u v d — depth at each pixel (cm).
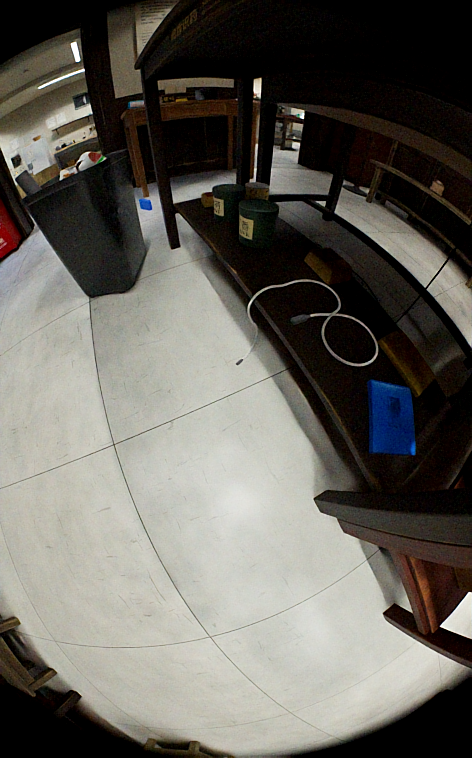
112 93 53.6
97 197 41.2
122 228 59.3
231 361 63.5
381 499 24.6
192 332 68.1
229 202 54.4
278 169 172.2
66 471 48.4
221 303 73.5
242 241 54.4
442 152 17.7
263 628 30.5
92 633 24.7
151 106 31.0
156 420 55.9
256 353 64.7
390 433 31.1
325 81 18.3
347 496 34.8
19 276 93.3
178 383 60.5
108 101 59.4
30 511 41.3
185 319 70.4
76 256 56.2
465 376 61.2
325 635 27.1
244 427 55.2
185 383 60.5
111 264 63.2
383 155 126.6
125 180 52.3
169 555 40.7
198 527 44.2
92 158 36.6
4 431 51.7
